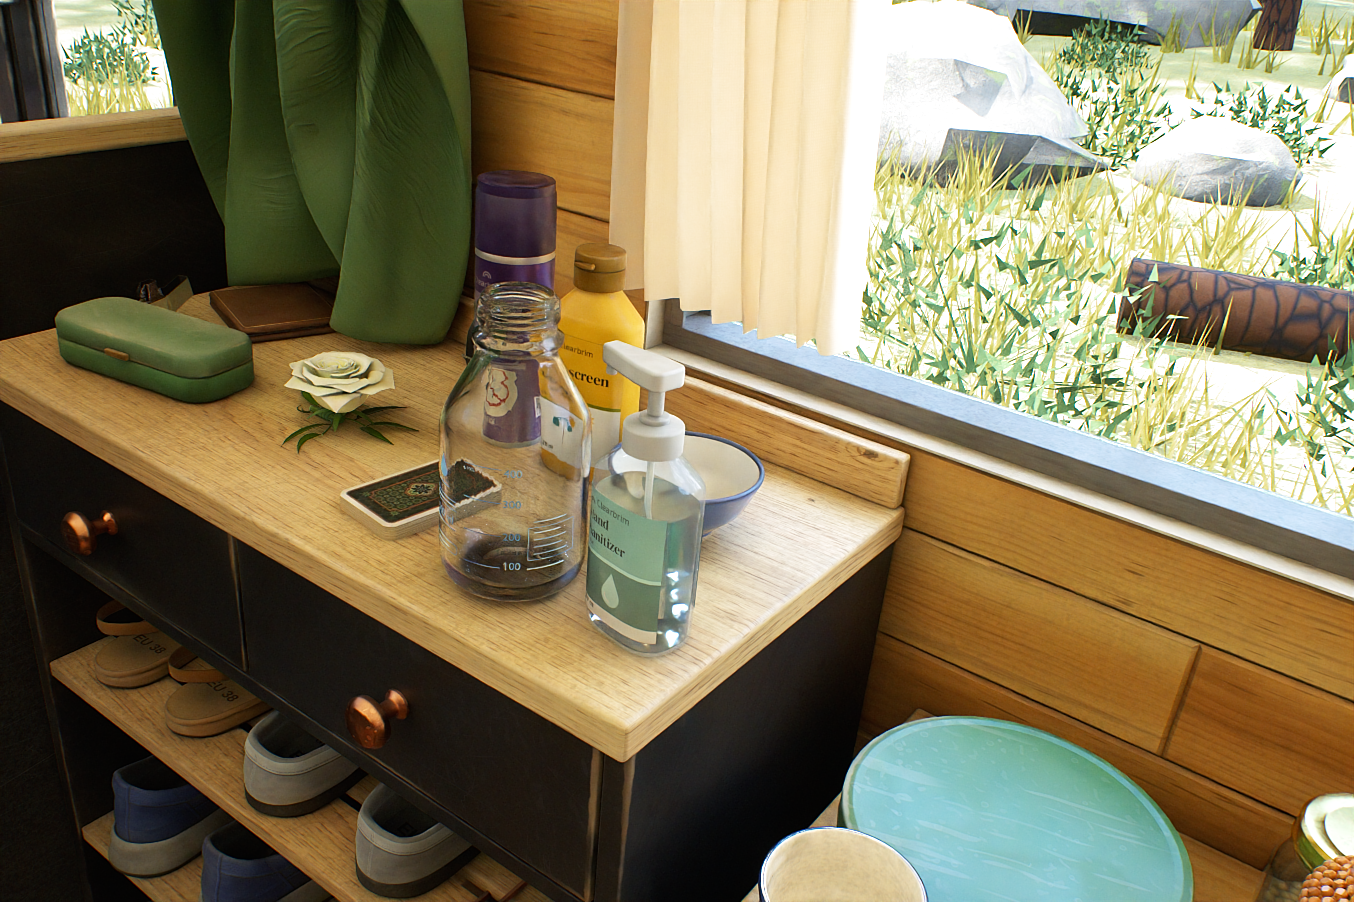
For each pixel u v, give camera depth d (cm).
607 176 87.7
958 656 82.6
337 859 86.9
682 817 67.6
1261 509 70.2
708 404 86.7
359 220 90.7
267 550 72.4
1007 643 79.8
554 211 78.3
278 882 102.6
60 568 102.6
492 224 76.9
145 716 99.3
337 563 68.5
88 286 104.9
